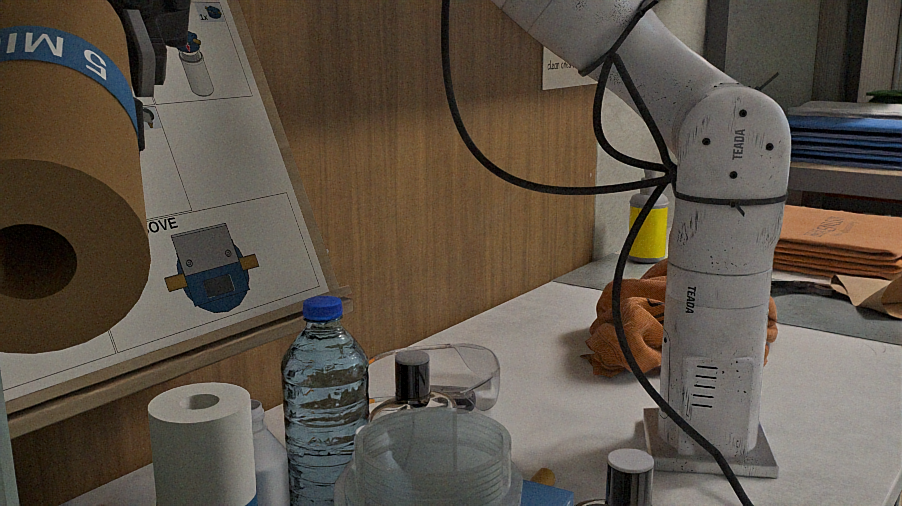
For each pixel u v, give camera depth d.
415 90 1.093
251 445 0.586
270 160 0.779
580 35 0.766
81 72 0.288
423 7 1.083
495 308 1.291
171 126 0.711
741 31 1.988
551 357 1.101
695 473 0.817
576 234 1.491
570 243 1.479
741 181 0.754
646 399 0.977
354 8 0.987
